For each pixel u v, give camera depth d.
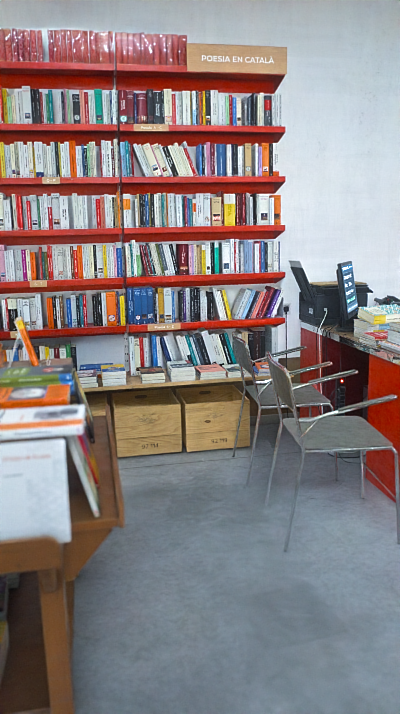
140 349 3.745
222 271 3.735
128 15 3.536
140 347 3.743
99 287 3.785
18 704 1.507
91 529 1.413
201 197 3.598
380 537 2.562
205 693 1.695
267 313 3.815
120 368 3.583
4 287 3.448
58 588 1.435
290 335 4.110
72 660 1.747
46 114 3.346
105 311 3.613
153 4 3.552
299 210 3.960
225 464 3.453
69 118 3.396
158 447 3.613
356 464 3.400
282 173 3.892
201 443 3.648
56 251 3.505
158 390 3.961
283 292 3.819
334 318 3.770
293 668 1.786
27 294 3.721
